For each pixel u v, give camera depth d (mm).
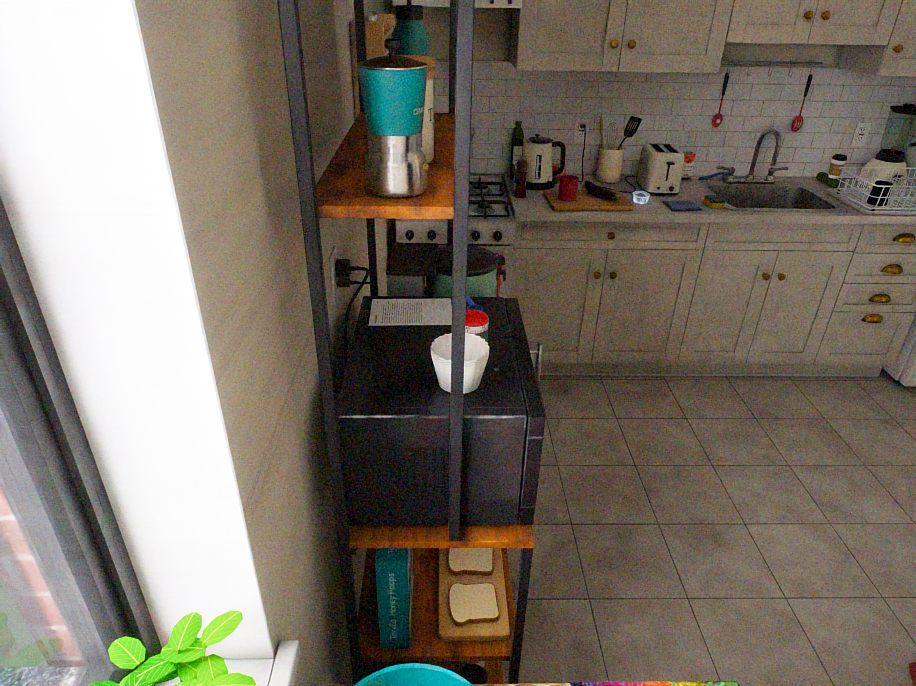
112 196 549
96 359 632
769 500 2514
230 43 692
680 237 2847
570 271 2922
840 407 3076
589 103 3081
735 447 2797
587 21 2618
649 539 2328
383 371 1164
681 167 2892
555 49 2670
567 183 2743
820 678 1874
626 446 2790
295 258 1008
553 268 2913
